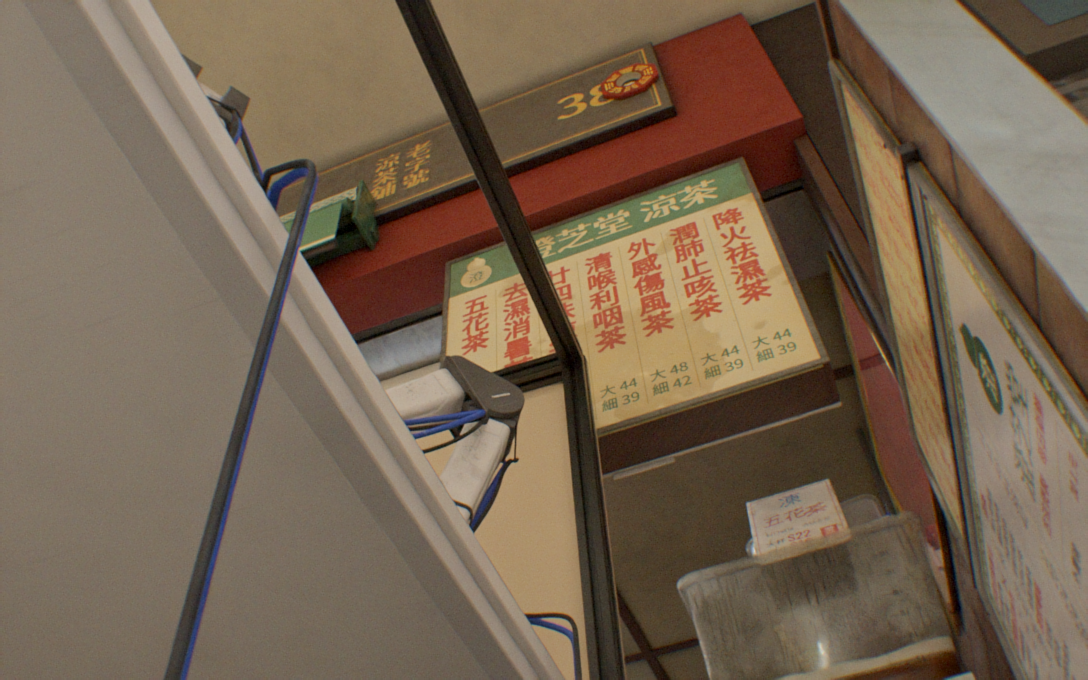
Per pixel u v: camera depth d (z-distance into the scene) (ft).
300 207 1.941
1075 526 2.357
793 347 5.802
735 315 6.213
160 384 2.331
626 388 6.098
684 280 6.677
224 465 1.385
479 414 3.973
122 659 3.026
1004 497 3.121
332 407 2.261
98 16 1.712
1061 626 2.836
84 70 1.739
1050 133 2.262
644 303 6.658
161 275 2.139
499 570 4.999
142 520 2.626
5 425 2.398
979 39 2.682
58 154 1.948
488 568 2.860
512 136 8.774
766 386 5.702
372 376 2.425
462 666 3.091
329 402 2.251
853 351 8.304
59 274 2.127
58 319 2.202
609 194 7.769
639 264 7.011
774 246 6.560
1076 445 2.146
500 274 7.605
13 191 1.995
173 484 2.543
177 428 2.421
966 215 2.569
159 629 2.931
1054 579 2.753
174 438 2.441
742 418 5.852
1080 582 2.465
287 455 2.490
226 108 3.394
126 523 2.632
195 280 2.151
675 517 11.531
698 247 6.894
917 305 3.607
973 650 7.443
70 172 1.975
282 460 2.500
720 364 5.935
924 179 2.793
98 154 1.953
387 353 8.678
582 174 8.005
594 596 4.546
